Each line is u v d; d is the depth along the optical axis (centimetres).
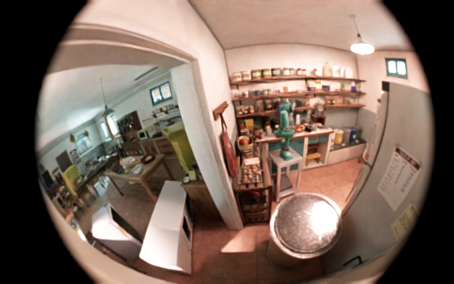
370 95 145.8
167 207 111.1
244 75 189.9
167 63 55.7
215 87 109.0
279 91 193.4
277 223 71.6
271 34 135.3
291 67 180.5
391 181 22.4
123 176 170.0
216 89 112.1
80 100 126.1
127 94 356.8
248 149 166.2
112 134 432.0
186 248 96.6
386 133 28.5
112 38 12.9
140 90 349.6
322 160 225.5
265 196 128.7
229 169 106.2
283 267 72.3
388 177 25.3
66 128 164.6
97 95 187.5
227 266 94.7
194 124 85.3
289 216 73.8
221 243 128.2
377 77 107.7
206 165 99.8
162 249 64.2
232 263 98.4
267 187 113.6
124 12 10.5
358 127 196.0
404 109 14.0
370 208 34.2
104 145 500.7
